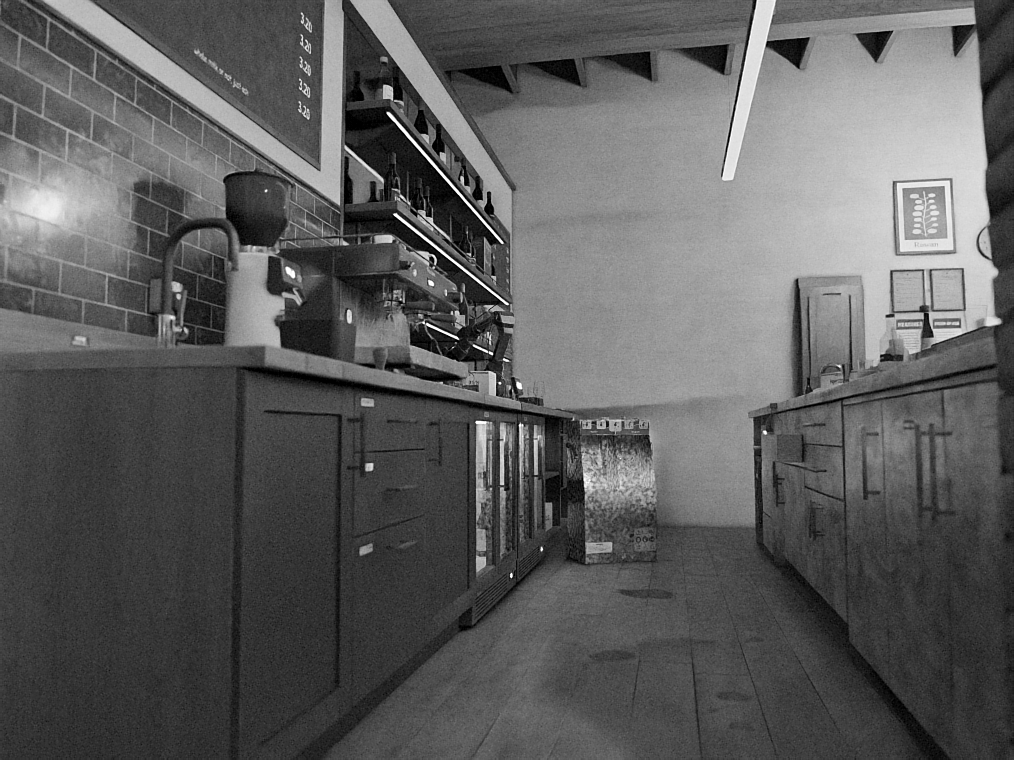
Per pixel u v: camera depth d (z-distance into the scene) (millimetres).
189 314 2216
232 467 1394
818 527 3037
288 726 1531
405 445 2247
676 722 2027
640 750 1846
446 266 4361
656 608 3383
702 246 6535
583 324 6690
